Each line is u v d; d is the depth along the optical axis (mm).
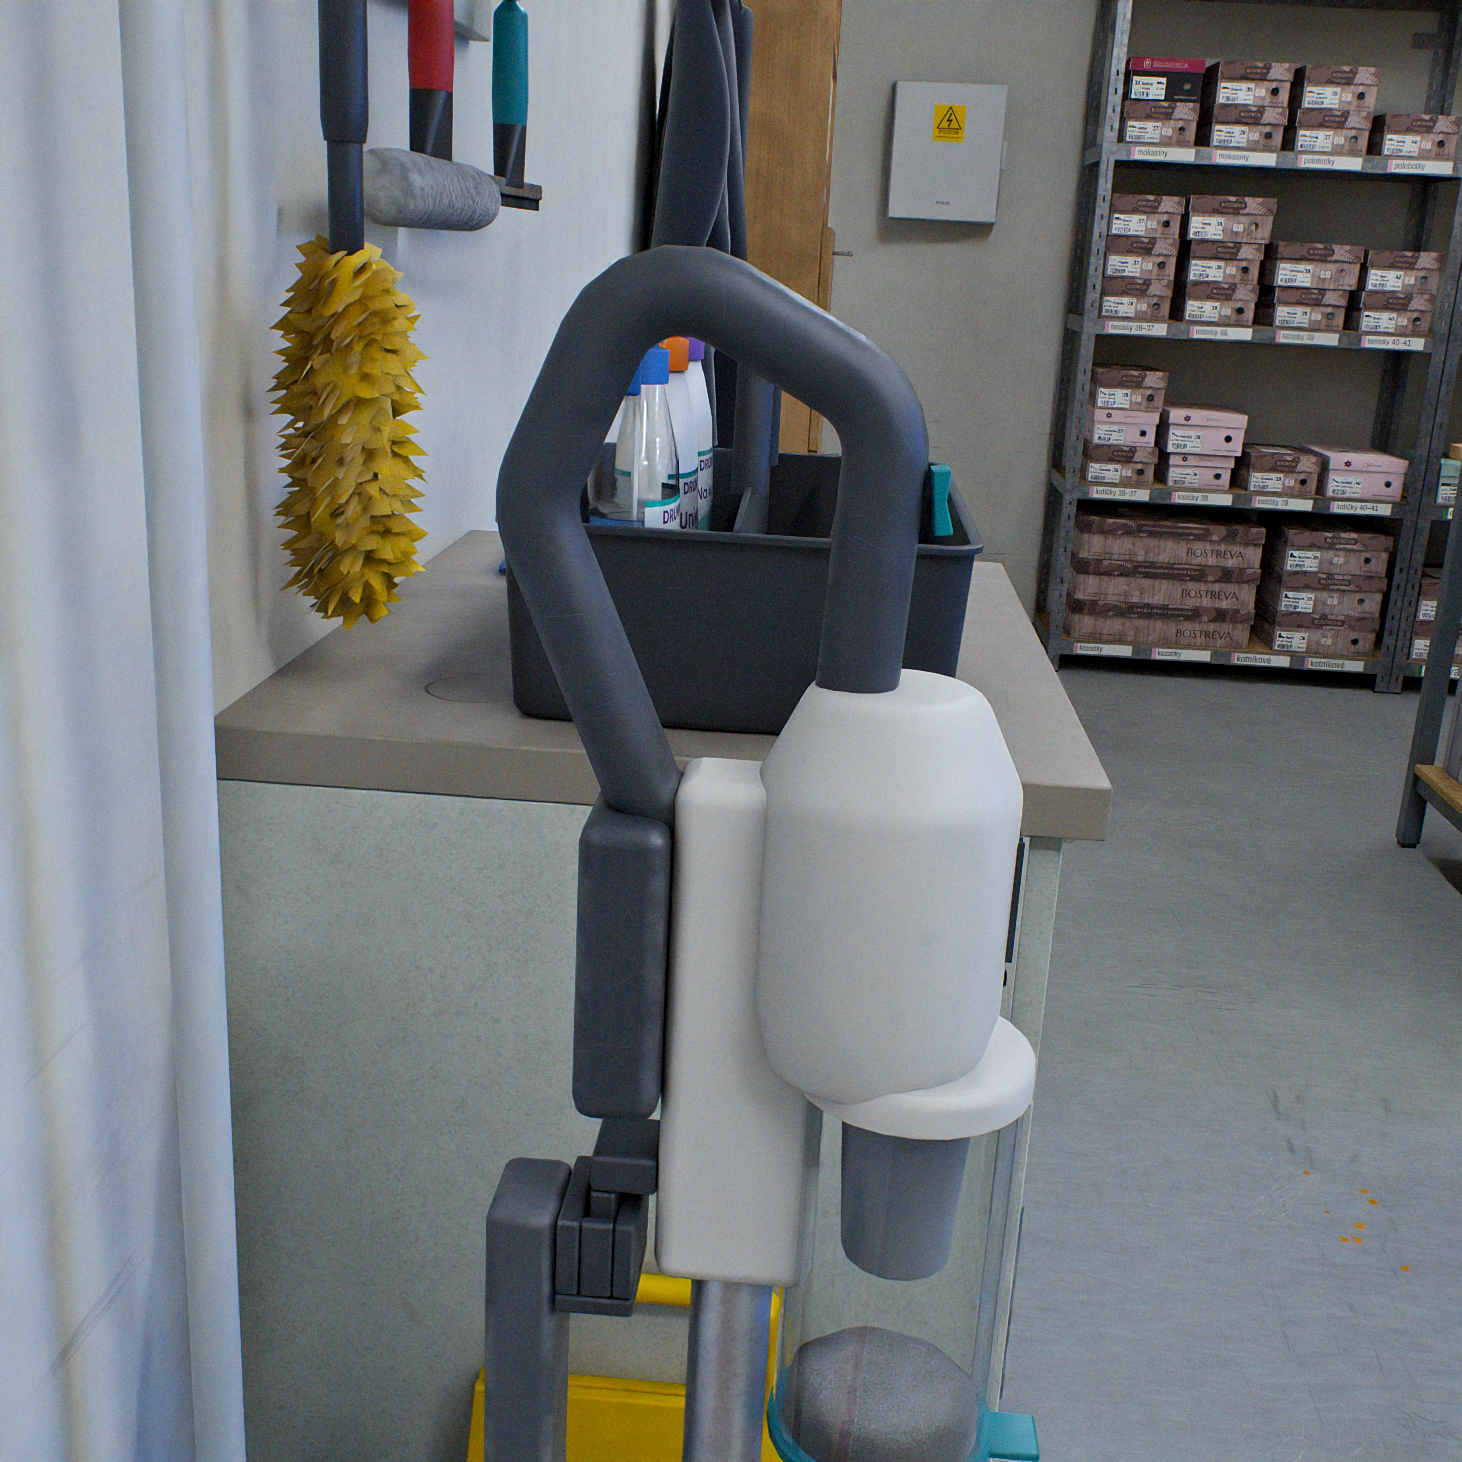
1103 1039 2512
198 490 624
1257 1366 1777
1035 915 848
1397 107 4649
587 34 1860
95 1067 737
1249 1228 2034
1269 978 2763
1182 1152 2202
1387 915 3068
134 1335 803
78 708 696
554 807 835
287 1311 933
